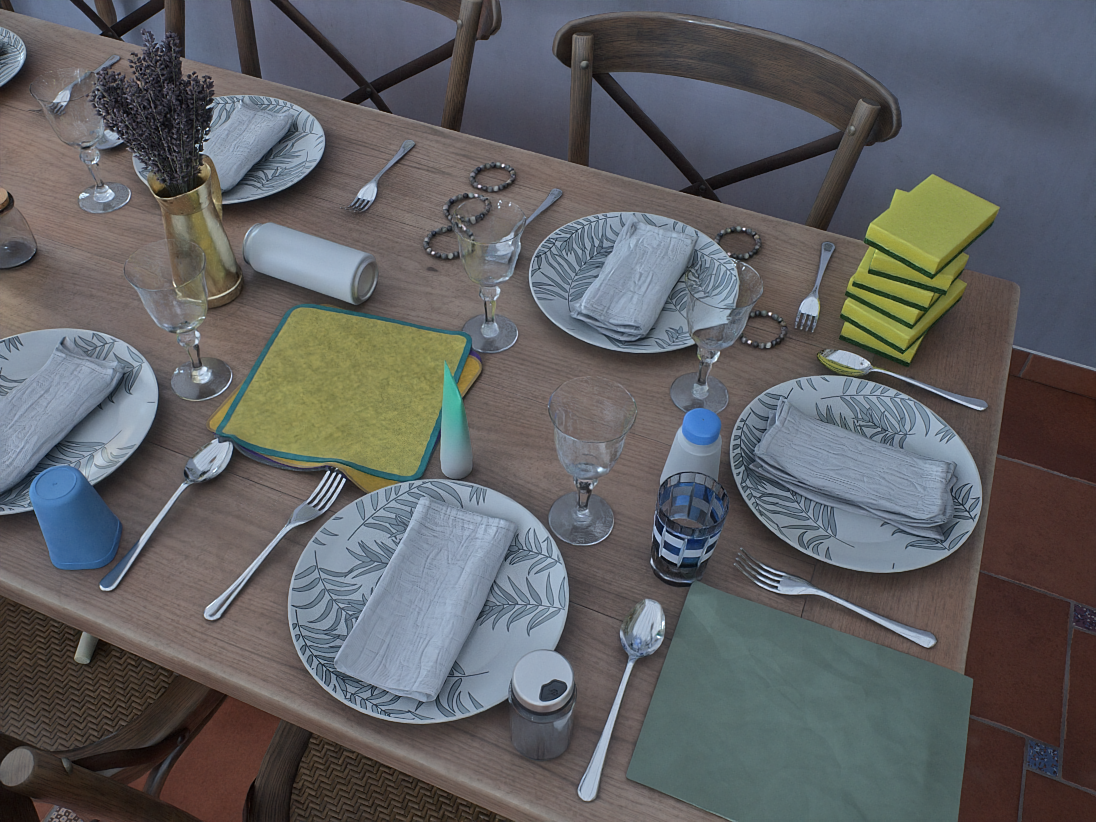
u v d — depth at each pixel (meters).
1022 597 1.921
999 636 1.864
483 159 1.494
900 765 0.897
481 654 0.952
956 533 1.048
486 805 0.897
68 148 1.479
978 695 1.785
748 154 2.190
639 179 2.347
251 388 1.167
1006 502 2.072
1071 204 1.987
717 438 1.026
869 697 0.940
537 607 0.982
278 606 0.988
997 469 2.129
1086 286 2.095
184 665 0.956
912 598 1.017
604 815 0.864
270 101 1.539
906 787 0.884
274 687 0.931
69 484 0.955
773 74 1.554
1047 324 2.192
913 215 1.162
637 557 1.039
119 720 1.229
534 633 0.962
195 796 1.623
